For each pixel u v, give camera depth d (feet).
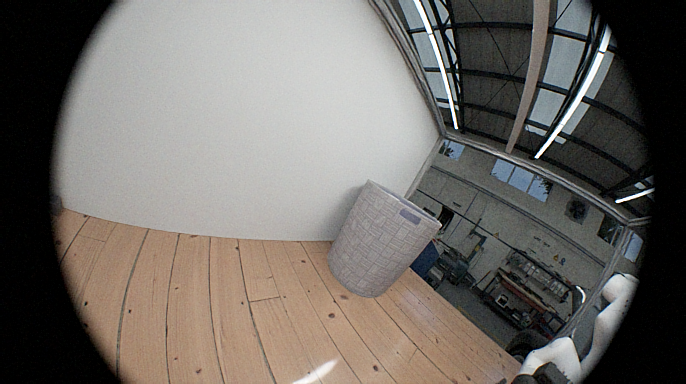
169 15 0.417
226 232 1.434
